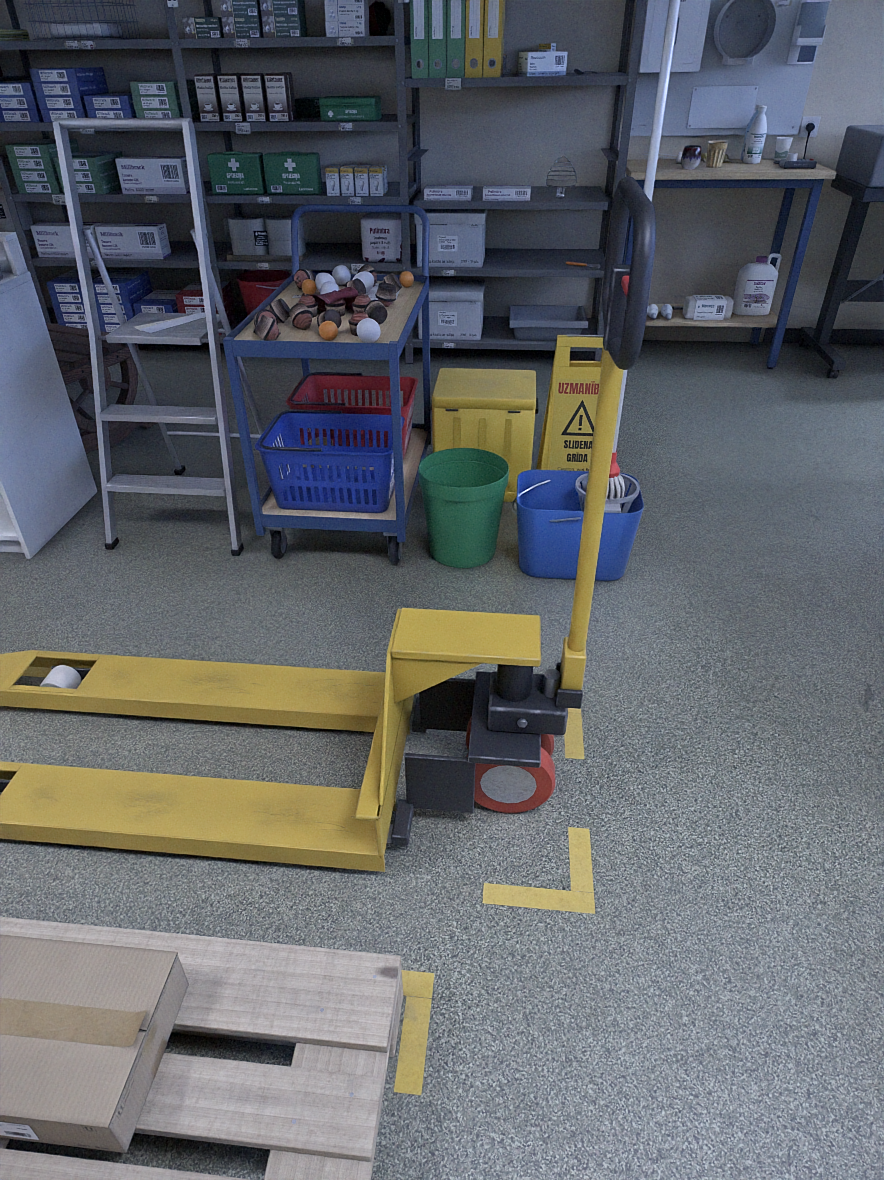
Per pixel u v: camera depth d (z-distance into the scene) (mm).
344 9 3257
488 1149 1173
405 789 1742
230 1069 1137
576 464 2713
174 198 3744
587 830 1644
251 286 4014
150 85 3495
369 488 2349
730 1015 1330
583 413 2642
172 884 1552
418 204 3642
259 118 3531
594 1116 1208
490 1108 1218
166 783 1657
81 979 1154
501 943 1440
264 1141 1062
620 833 1637
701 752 1821
